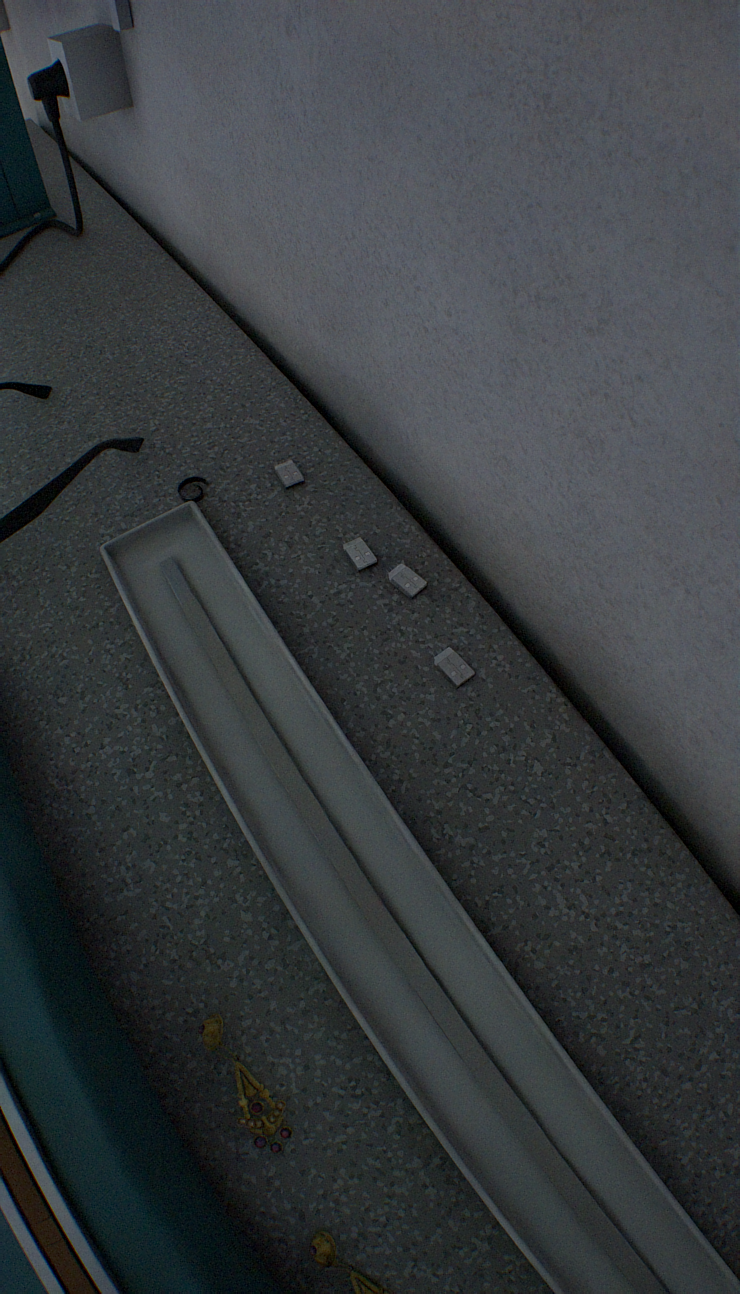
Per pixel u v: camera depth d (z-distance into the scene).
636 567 0.240
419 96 0.194
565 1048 0.232
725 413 0.168
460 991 0.243
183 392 0.423
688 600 0.222
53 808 0.281
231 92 0.302
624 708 0.294
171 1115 0.217
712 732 0.243
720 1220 0.190
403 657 0.322
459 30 0.160
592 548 0.259
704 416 0.176
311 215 0.309
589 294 0.189
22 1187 0.150
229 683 0.306
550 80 0.148
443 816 0.282
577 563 0.273
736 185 0.125
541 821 0.281
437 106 0.191
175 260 0.568
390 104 0.209
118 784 0.288
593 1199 0.195
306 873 0.267
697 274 0.150
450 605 0.337
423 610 0.335
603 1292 0.176
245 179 0.350
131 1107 0.186
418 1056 0.230
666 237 0.152
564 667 0.326
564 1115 0.216
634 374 0.191
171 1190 0.168
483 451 0.293
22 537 0.361
